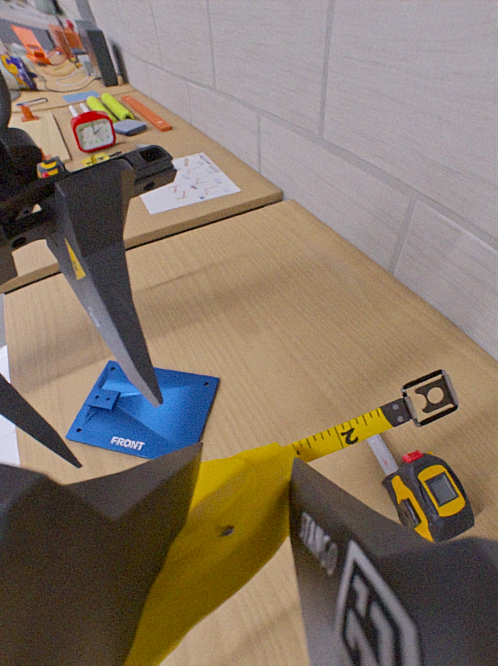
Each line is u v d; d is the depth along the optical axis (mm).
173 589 71
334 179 631
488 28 345
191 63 946
